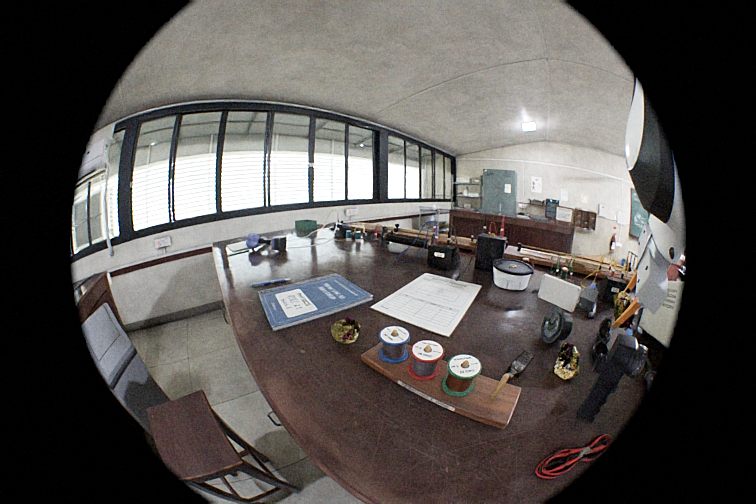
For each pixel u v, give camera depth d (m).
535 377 0.219
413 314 0.469
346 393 0.248
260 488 0.238
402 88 2.097
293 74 1.456
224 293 0.515
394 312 0.480
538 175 4.001
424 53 1.378
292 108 2.060
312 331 0.400
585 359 0.195
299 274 0.713
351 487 0.093
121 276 0.740
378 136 3.269
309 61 1.320
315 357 0.323
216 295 1.796
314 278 0.649
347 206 3.057
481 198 4.996
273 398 0.214
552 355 0.252
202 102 1.169
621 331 0.188
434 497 0.071
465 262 0.840
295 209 2.446
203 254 1.647
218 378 0.913
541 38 0.610
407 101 2.452
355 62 1.487
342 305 0.491
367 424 0.193
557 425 0.105
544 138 3.449
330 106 2.332
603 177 2.512
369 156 4.671
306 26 0.823
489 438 0.141
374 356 0.316
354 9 0.727
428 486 0.090
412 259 0.892
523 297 0.500
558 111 1.946
